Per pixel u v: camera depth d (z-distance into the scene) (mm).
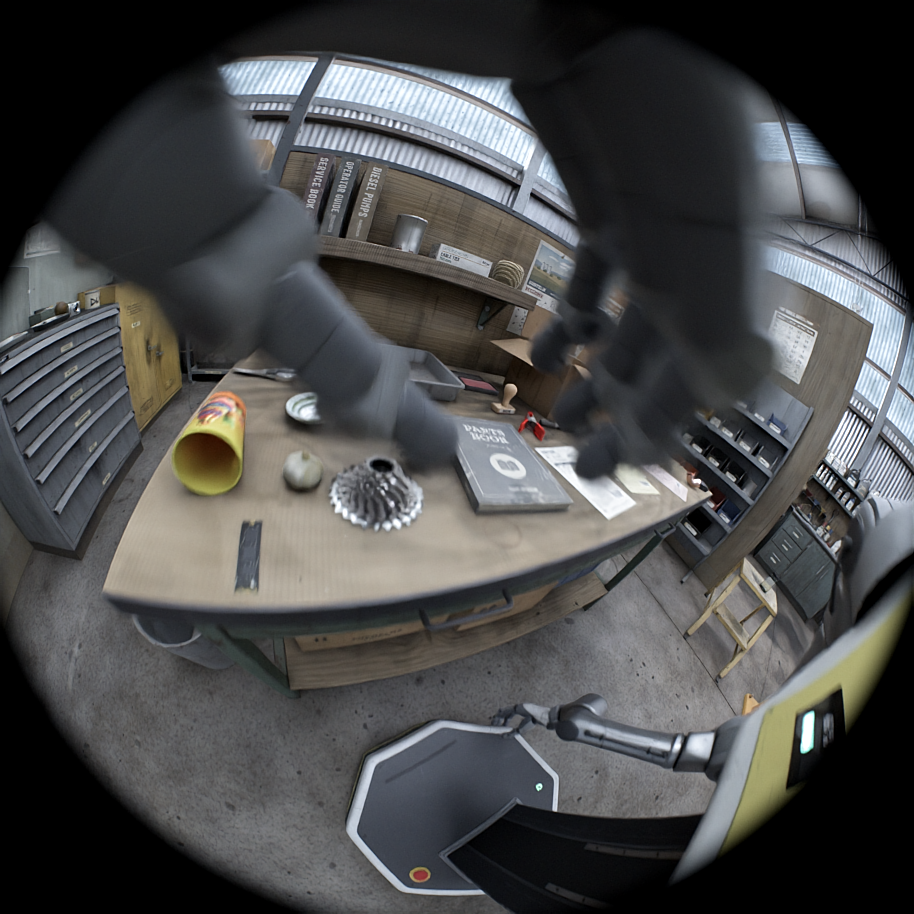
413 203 558
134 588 115
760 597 915
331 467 334
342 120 1172
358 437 58
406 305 746
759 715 61
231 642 251
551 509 397
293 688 498
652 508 507
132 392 953
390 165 463
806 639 985
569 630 1097
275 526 236
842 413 597
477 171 1962
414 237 539
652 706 748
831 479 1381
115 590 101
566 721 342
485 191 2147
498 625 863
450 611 396
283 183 398
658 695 797
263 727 456
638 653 1014
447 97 1270
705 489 747
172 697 362
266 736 436
